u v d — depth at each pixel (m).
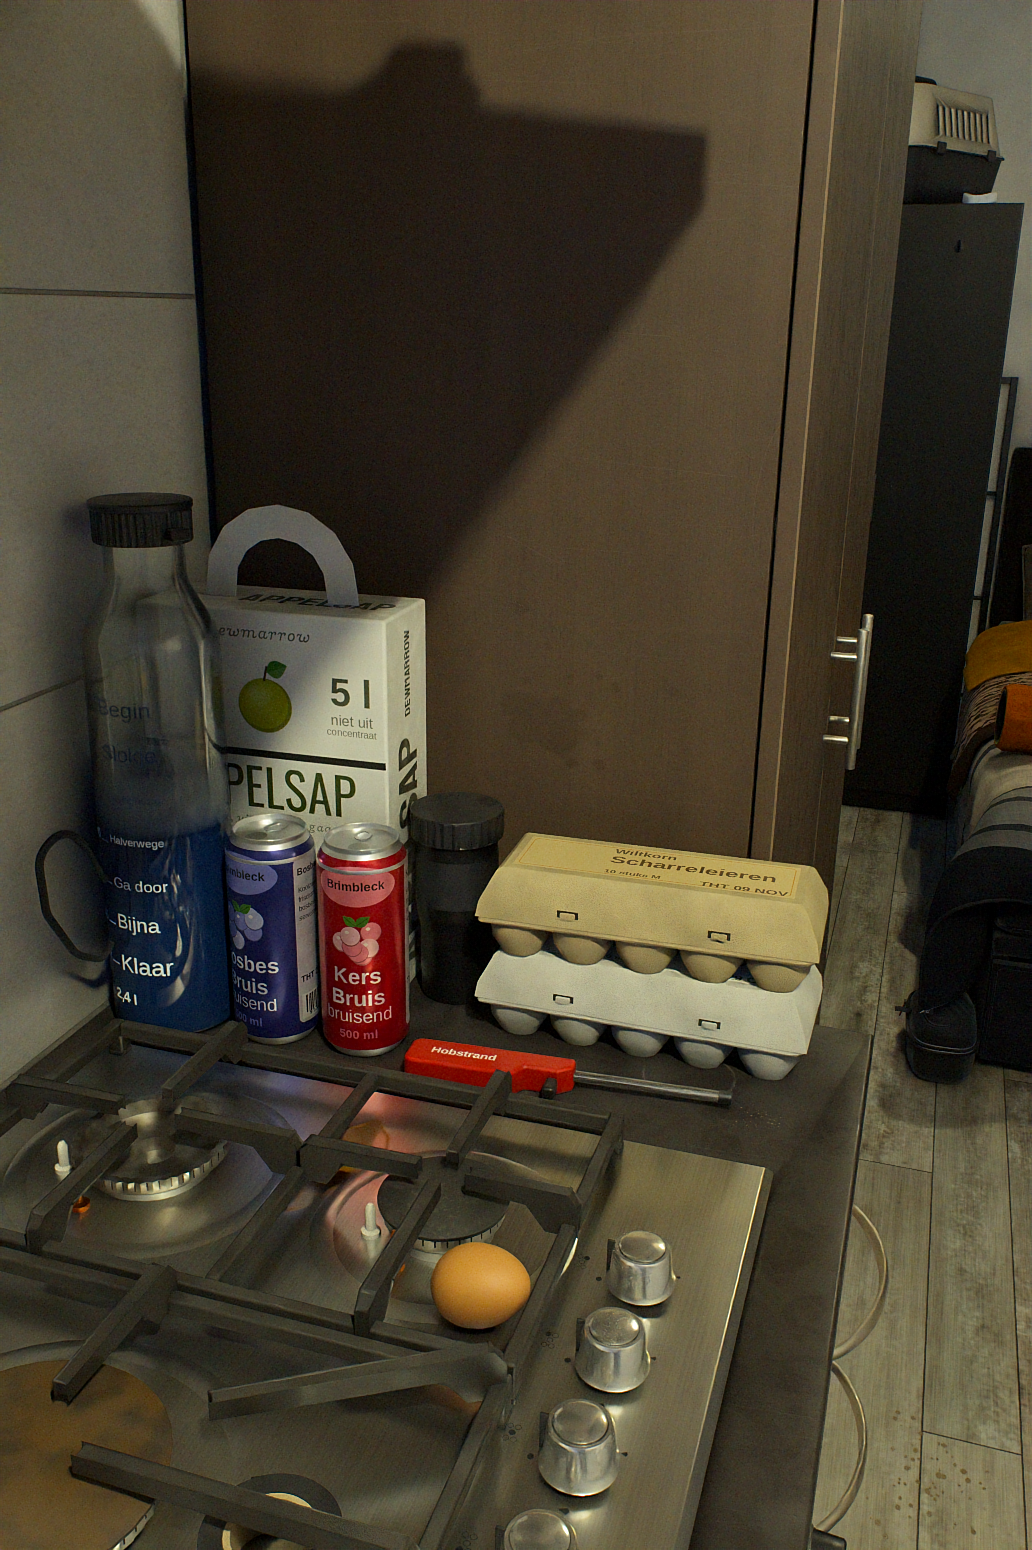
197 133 1.038
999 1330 2.029
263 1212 0.773
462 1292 0.700
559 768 1.112
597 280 0.981
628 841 1.114
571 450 1.026
